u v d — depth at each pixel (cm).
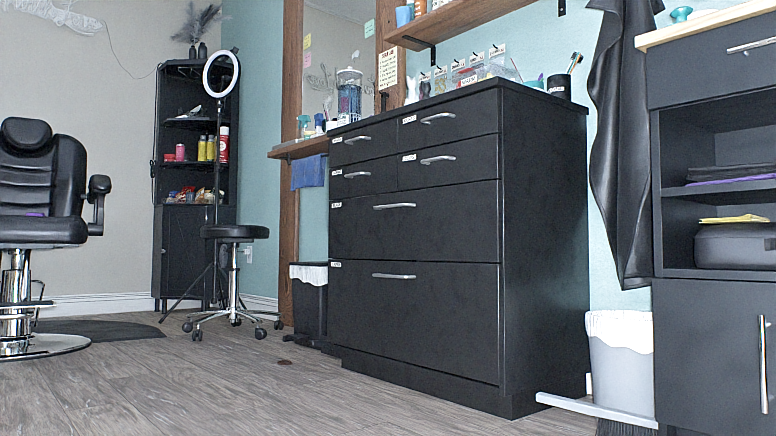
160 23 373.7
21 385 161.8
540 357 138.1
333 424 127.4
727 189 99.6
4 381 166.6
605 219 145.7
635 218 134.9
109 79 350.6
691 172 113.7
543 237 141.3
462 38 203.7
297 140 252.2
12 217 198.1
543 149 143.1
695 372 100.7
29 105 321.1
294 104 297.2
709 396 98.7
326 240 273.5
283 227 301.1
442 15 187.8
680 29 104.2
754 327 93.6
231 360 200.4
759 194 103.5
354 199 177.3
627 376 122.4
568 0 168.0
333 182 187.9
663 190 108.7
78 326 279.6
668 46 107.2
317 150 249.7
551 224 144.1
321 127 267.2
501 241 129.9
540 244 140.3
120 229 351.0
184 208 343.9
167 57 375.8
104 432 120.8
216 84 392.5
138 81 362.4
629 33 139.4
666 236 109.9
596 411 118.8
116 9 355.3
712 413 98.2
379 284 164.8
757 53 95.0
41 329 268.4
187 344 233.7
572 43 166.2
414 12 208.0
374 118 169.2
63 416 132.2
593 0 142.6
